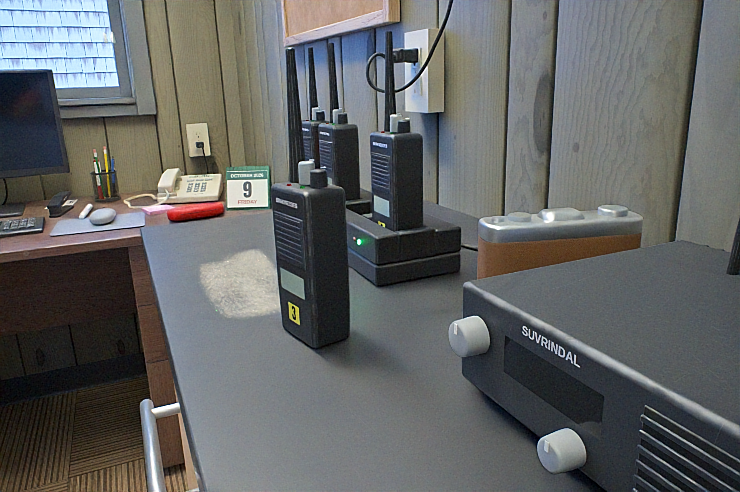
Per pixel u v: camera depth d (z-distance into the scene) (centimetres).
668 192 51.9
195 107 209.0
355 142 68.7
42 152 177.8
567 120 62.2
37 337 205.8
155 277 59.2
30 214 173.7
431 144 89.6
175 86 205.0
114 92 208.0
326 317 41.6
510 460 29.2
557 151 64.2
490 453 29.8
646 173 53.8
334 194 39.8
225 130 215.3
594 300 30.7
